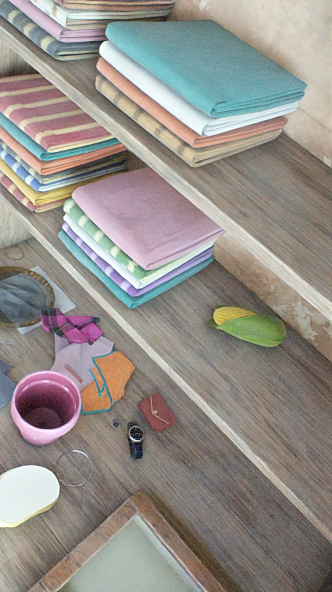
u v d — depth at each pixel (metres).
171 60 0.619
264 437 0.777
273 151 0.758
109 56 0.653
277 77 0.697
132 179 0.921
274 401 0.831
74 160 0.920
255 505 1.106
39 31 0.729
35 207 0.947
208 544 1.016
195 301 0.933
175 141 0.644
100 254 0.849
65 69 0.725
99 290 0.876
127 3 0.748
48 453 1.039
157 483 1.069
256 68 0.694
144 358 1.282
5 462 1.000
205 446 1.166
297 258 0.588
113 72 0.668
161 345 0.836
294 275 0.569
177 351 0.838
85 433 1.094
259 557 1.031
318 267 0.589
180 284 0.951
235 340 0.897
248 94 0.629
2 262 1.352
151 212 0.872
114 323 1.328
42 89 0.940
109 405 1.155
